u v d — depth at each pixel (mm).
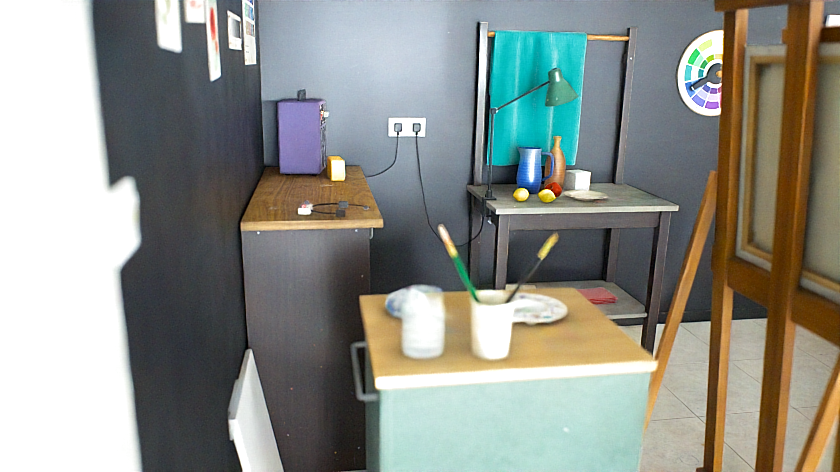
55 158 573
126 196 768
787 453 2299
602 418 1230
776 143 1402
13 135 556
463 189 3082
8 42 536
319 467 2139
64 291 599
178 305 1076
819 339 3288
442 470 1202
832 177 1254
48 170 569
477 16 2878
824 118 1254
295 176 2616
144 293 870
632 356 1232
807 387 2785
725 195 1536
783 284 1369
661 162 3214
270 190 2326
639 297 3399
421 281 3173
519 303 1468
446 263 3169
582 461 1250
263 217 1926
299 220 1899
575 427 1226
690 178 3264
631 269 3347
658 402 2643
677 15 3026
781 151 1324
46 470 643
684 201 3293
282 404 2055
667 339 1671
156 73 963
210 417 1350
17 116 553
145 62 901
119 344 698
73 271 602
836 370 1140
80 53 601
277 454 2009
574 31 2967
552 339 1303
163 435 949
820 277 1300
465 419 1181
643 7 2990
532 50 2906
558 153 2902
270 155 2892
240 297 1913
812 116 1253
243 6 2151
